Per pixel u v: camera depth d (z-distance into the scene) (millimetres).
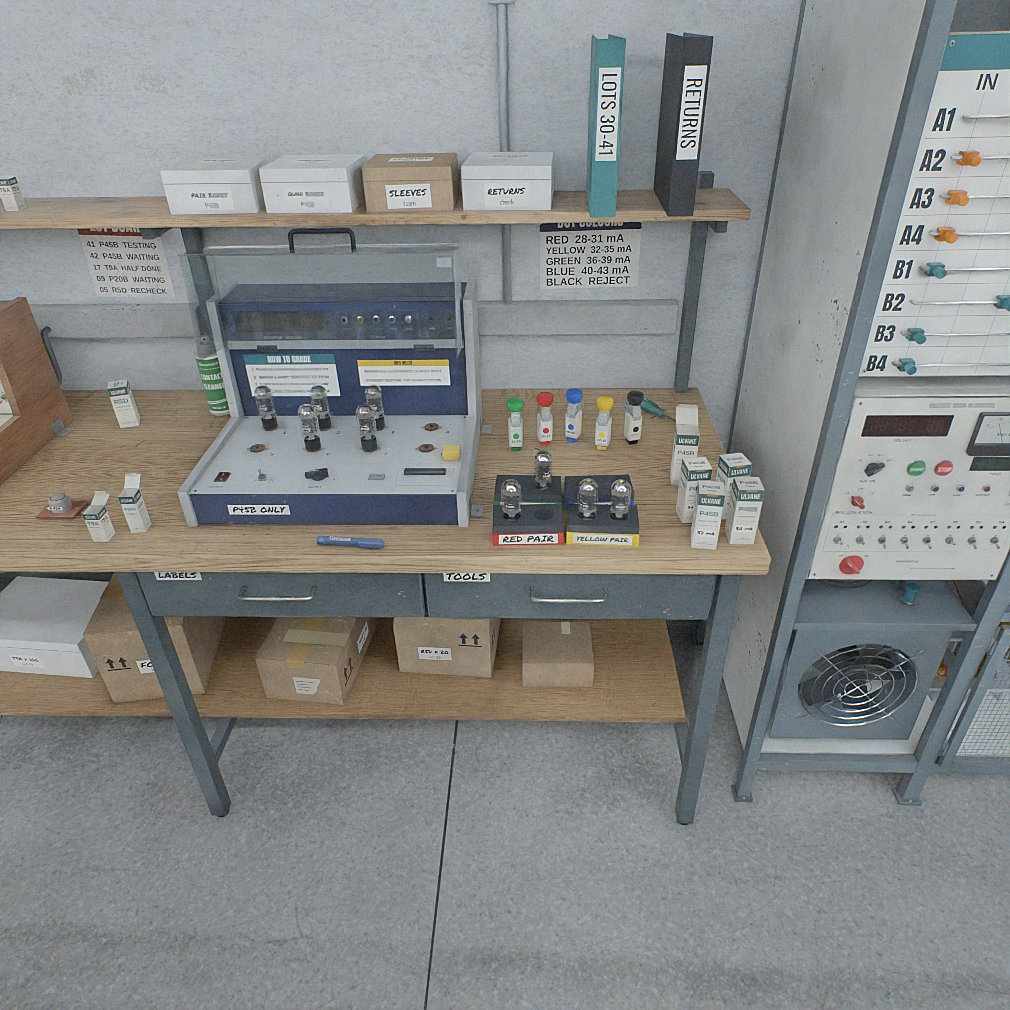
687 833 1878
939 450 1371
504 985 1595
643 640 2156
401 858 1838
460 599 1471
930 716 1793
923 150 1109
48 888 1795
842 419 1338
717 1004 1557
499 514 1411
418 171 1486
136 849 1873
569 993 1580
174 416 1884
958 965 1612
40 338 1751
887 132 1127
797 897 1739
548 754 2084
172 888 1787
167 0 1544
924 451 1373
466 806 1954
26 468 1680
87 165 1725
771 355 1673
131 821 1938
